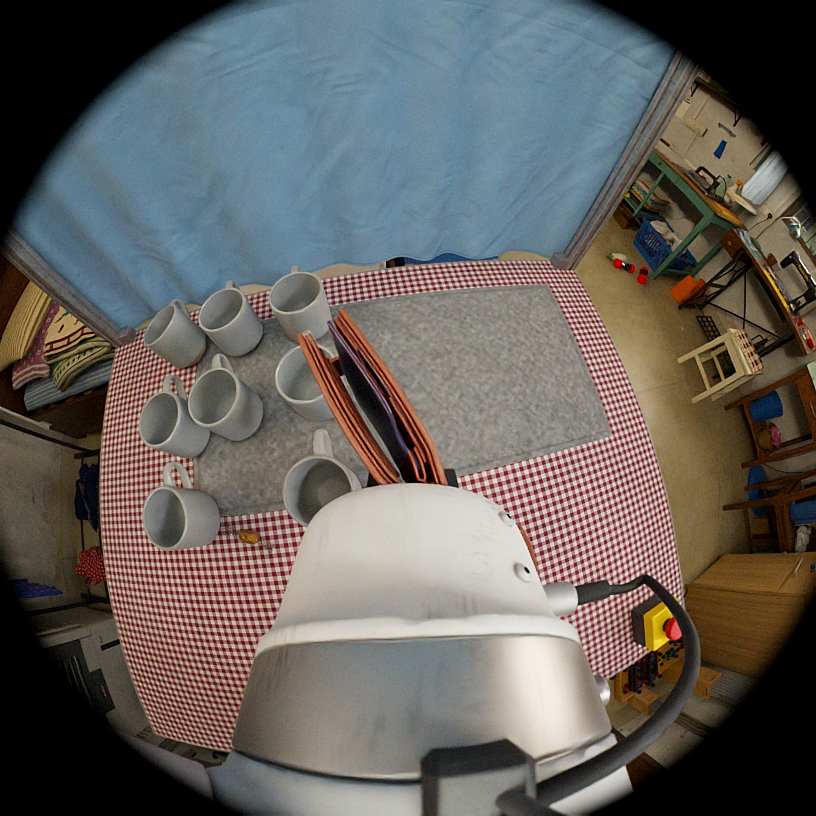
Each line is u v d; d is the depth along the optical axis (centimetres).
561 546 37.3
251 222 34.9
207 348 43.5
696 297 156.9
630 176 32.1
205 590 31.5
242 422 34.0
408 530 6.8
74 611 59.7
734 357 105.2
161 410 33.3
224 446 38.5
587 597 7.0
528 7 11.9
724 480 121.8
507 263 54.4
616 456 42.4
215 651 28.3
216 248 38.6
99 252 26.4
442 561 6.0
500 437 41.8
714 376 142.8
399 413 10.2
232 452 38.3
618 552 37.1
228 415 30.8
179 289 42.3
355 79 20.4
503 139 30.2
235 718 24.3
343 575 5.8
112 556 30.3
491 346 46.8
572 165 35.3
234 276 45.8
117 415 38.4
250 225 35.4
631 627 32.6
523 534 26.1
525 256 161.3
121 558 30.6
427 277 51.3
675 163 112.5
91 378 71.9
